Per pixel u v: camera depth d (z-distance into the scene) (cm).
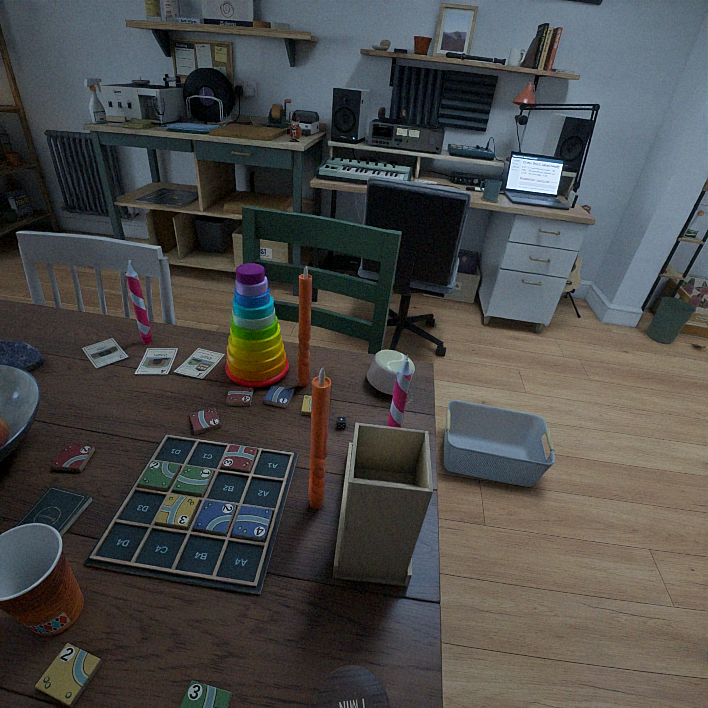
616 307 268.4
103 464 61.8
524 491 155.7
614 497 156.5
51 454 62.2
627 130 241.0
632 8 208.3
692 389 220.6
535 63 214.9
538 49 211.3
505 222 232.4
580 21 215.0
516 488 156.6
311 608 48.1
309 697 40.9
